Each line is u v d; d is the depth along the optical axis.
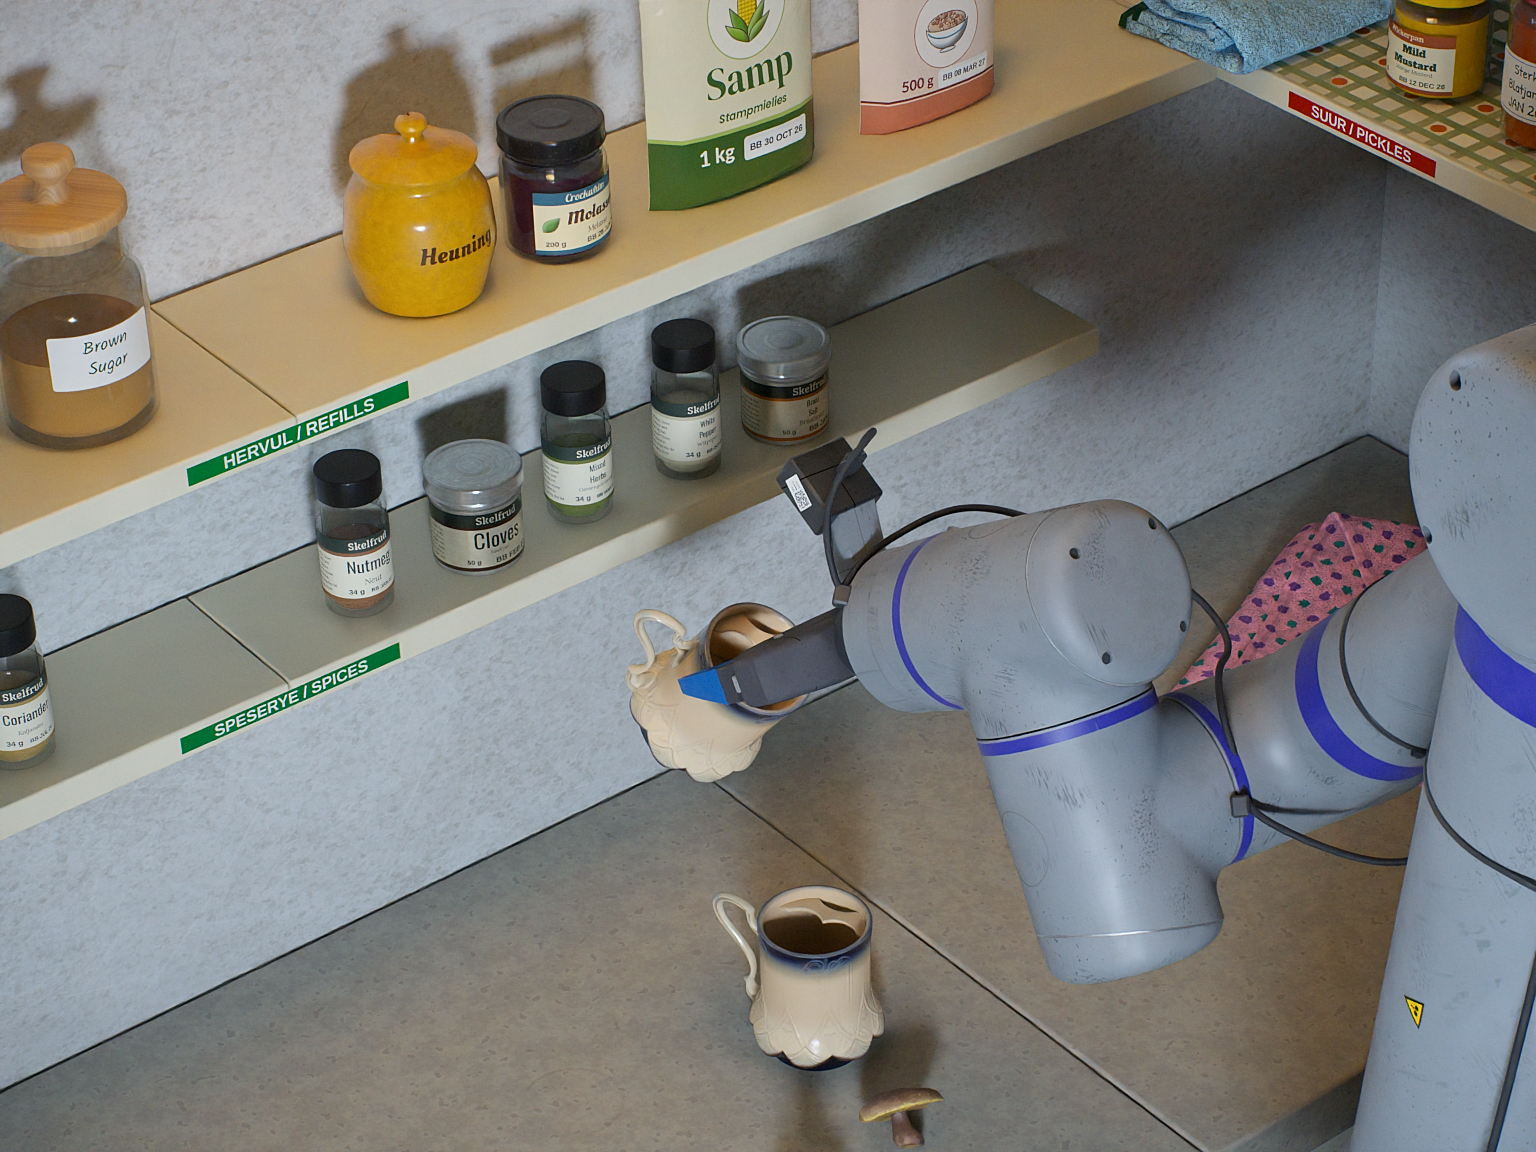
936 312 2.624
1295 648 2.019
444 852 2.603
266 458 2.122
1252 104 2.799
